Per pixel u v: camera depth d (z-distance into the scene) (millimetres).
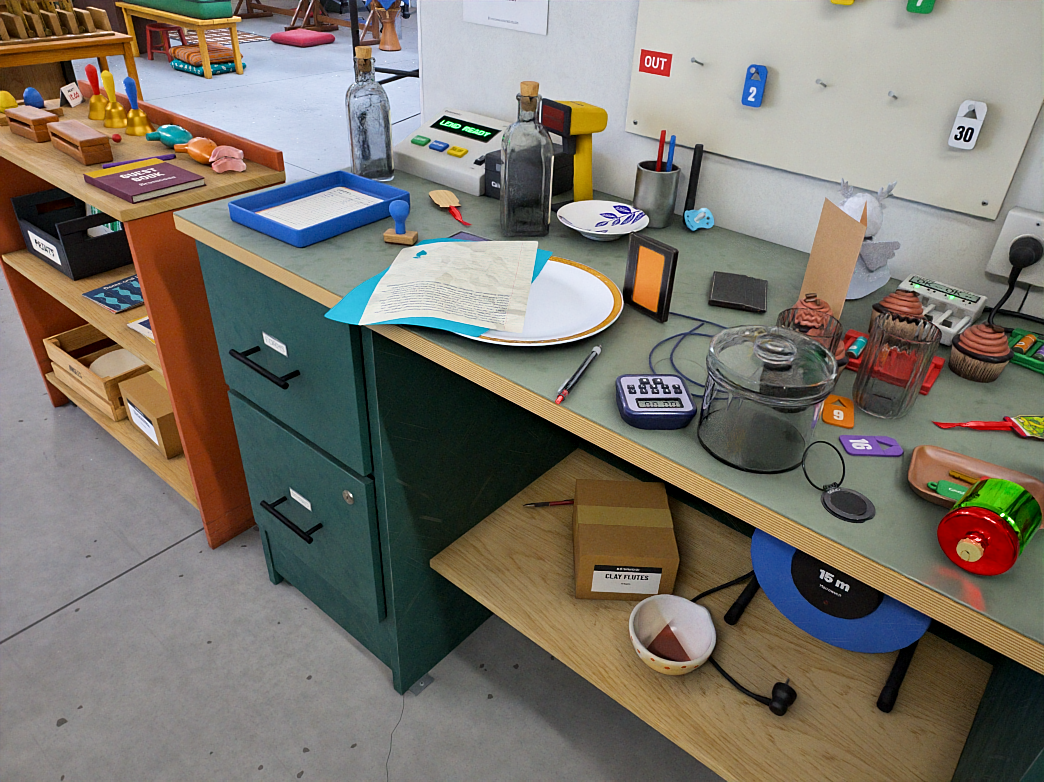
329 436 1228
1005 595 613
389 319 932
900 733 1143
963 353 884
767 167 1199
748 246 1219
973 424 805
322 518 1376
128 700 1485
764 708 1169
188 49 6296
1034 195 984
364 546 1308
